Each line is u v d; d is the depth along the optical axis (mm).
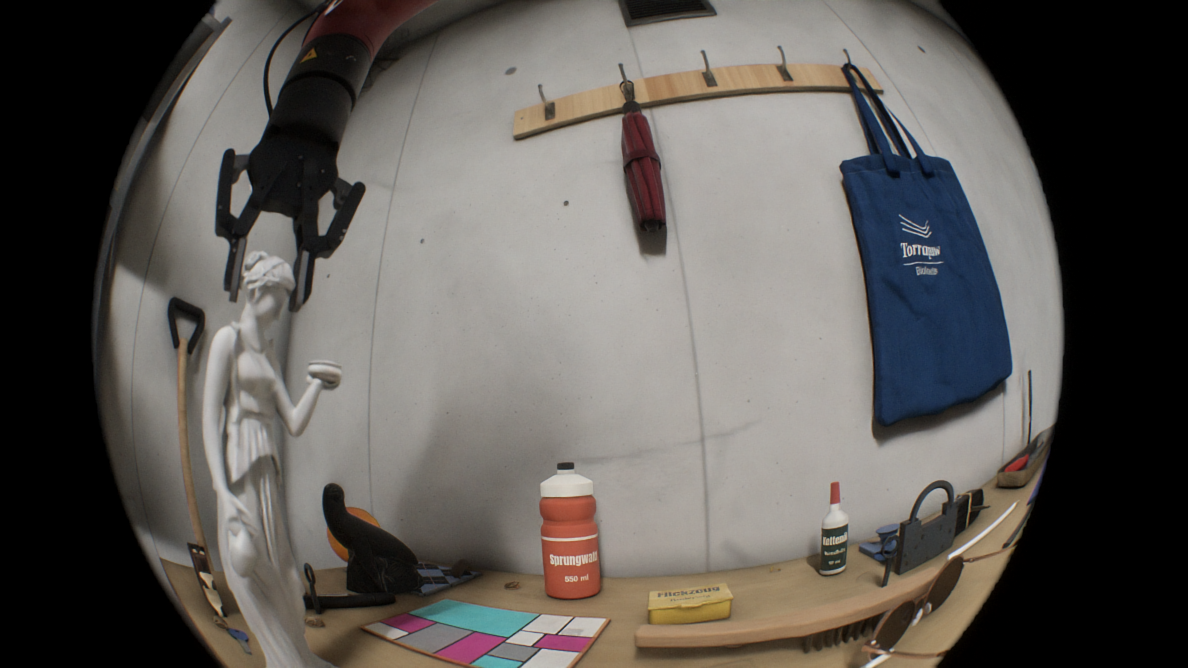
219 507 146
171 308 528
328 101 234
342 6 225
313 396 228
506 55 955
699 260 649
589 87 823
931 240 478
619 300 674
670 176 703
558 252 732
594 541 495
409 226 873
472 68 985
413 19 1084
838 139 617
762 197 641
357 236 933
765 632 225
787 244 609
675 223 678
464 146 888
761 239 625
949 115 522
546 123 806
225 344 168
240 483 161
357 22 245
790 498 515
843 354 540
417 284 819
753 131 676
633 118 693
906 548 274
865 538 451
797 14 719
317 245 246
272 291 209
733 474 552
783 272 601
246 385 180
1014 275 407
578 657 280
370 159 1013
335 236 256
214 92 562
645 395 623
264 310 204
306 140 239
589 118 790
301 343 914
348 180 1025
